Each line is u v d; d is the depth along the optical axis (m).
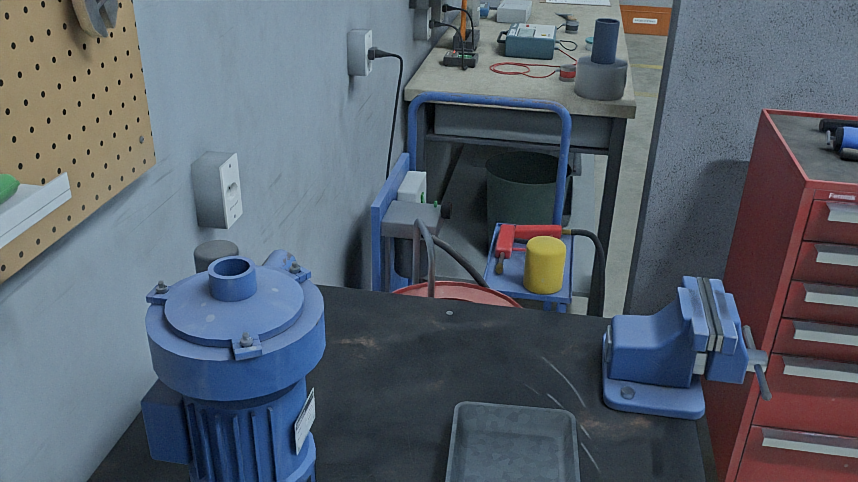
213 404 0.748
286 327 0.732
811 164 1.638
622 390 1.020
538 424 0.975
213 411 0.749
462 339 1.152
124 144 0.863
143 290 0.982
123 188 0.871
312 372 1.074
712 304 1.017
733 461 1.879
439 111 2.499
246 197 1.284
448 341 1.147
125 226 0.925
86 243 0.849
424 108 2.458
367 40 1.773
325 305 1.224
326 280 1.811
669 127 2.120
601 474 0.917
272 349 0.706
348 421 0.988
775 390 1.767
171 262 1.049
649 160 2.287
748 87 2.035
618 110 2.325
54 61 0.728
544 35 2.741
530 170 2.875
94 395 0.895
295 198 1.531
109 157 0.837
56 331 0.812
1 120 0.667
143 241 0.970
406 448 0.948
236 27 1.175
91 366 0.883
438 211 1.855
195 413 0.765
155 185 0.985
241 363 0.695
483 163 3.650
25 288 0.755
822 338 1.649
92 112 0.797
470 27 2.918
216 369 0.694
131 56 0.858
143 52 0.923
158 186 0.993
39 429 0.799
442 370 1.086
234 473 0.784
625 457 0.943
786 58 1.985
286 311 0.740
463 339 1.152
